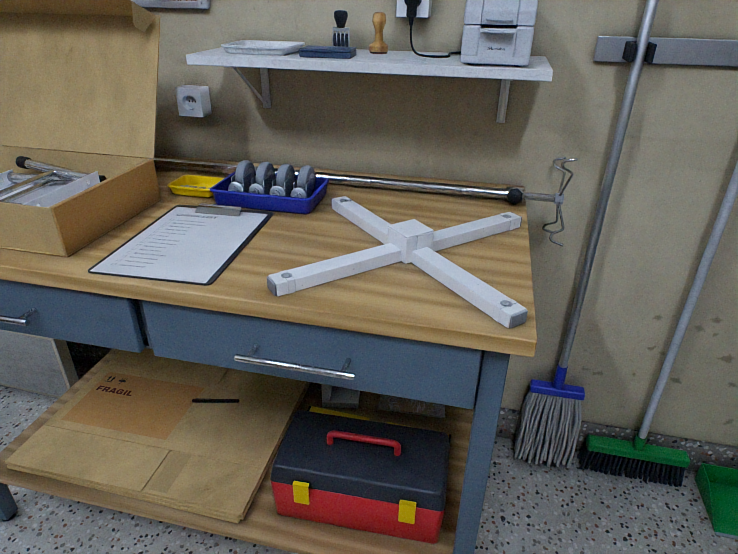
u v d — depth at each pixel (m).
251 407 1.531
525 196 1.191
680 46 1.094
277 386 1.612
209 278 0.872
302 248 0.985
